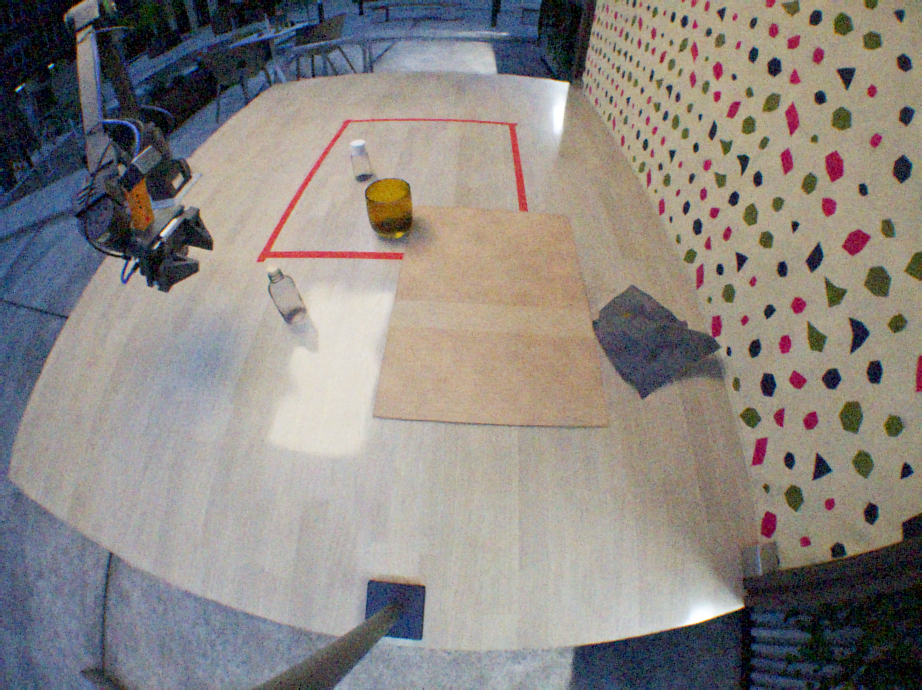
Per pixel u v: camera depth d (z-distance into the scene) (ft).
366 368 1.546
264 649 2.596
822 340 0.940
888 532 0.487
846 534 0.664
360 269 1.873
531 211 2.206
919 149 0.385
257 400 1.431
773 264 1.218
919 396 0.484
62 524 2.760
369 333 1.648
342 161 2.529
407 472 1.305
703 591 1.021
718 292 1.641
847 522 0.677
